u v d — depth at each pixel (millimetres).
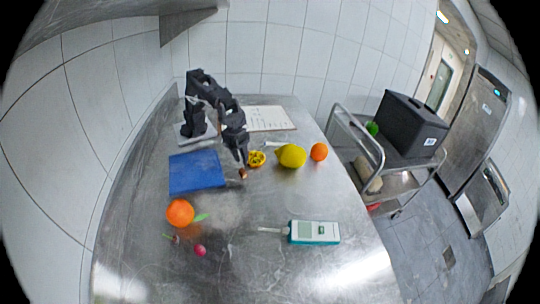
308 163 586
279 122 745
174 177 471
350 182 541
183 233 369
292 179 529
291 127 726
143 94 502
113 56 273
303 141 672
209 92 385
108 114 310
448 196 1621
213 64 819
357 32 756
